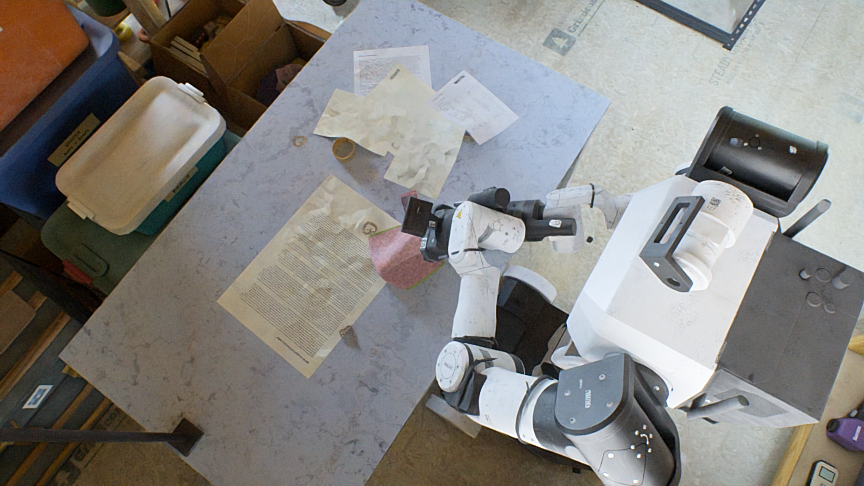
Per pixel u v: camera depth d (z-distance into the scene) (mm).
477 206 972
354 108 1499
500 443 1942
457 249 958
